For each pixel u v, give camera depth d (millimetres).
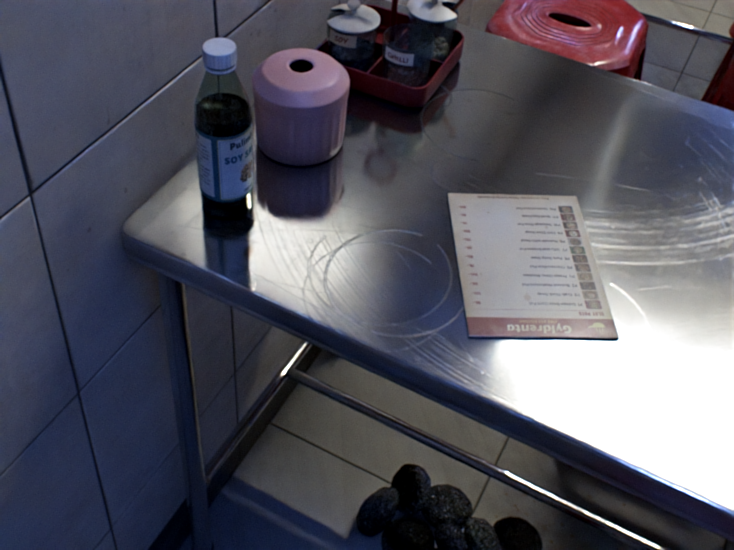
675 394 863
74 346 1018
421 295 939
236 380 1487
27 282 902
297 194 1044
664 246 1012
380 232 1005
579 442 819
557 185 1080
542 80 1242
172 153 1062
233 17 1077
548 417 836
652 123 1182
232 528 1544
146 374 1196
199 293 1253
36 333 945
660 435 828
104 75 896
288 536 1538
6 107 790
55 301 959
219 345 1375
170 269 977
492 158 1111
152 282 1125
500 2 2140
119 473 1225
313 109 1023
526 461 1670
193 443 1270
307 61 1059
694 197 1077
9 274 872
